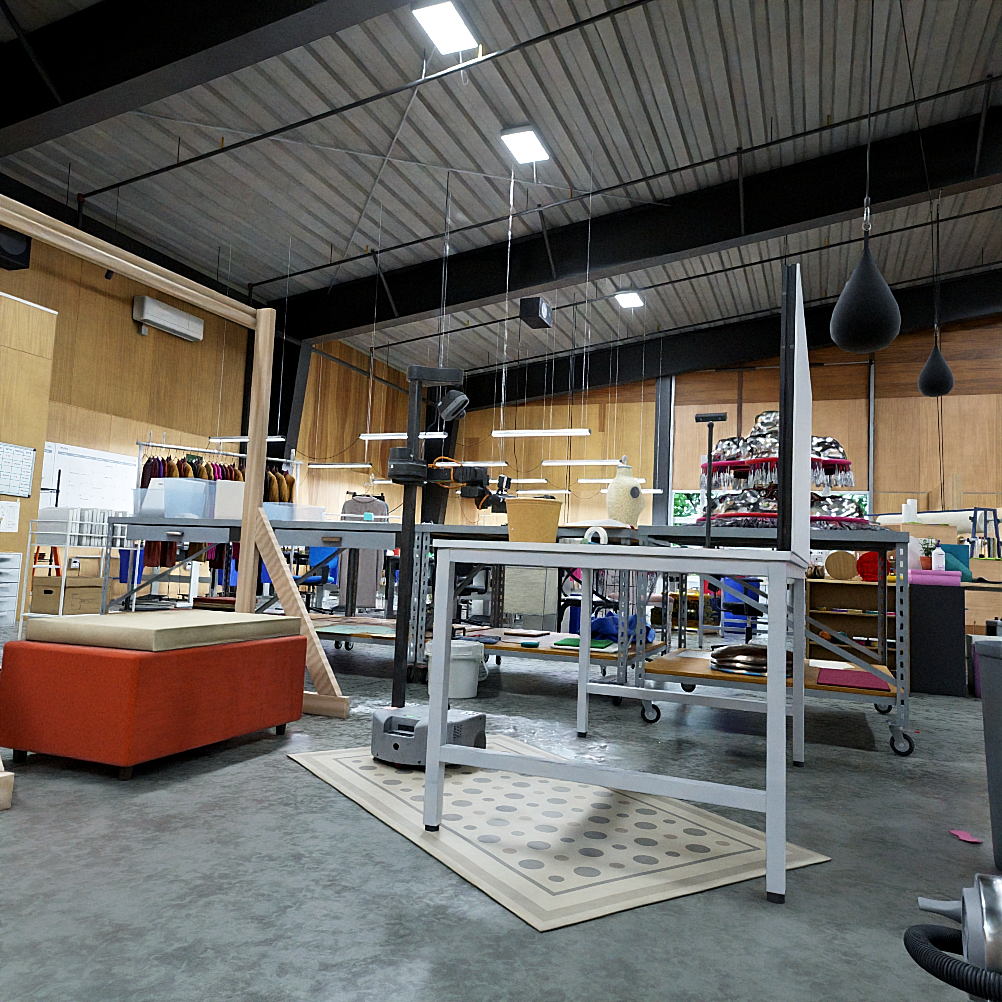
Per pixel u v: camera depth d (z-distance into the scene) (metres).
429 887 1.719
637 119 9.216
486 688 4.483
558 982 1.358
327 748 2.915
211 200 10.301
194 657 2.605
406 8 7.287
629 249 11.362
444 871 1.810
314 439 14.794
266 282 11.966
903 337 15.660
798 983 1.402
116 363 10.691
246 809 2.189
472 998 1.296
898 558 3.327
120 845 1.898
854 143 10.222
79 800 2.223
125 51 7.040
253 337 13.054
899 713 3.274
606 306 14.951
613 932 1.551
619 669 4.102
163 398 11.437
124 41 7.055
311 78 8.171
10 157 9.125
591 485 17.719
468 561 2.084
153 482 5.796
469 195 10.568
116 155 9.239
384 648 6.285
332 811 2.199
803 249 13.274
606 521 4.444
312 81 8.217
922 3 7.826
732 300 15.193
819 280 14.573
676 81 8.680
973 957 1.164
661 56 8.258
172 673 2.520
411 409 2.961
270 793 2.342
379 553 7.919
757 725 3.772
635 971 1.408
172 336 11.587
